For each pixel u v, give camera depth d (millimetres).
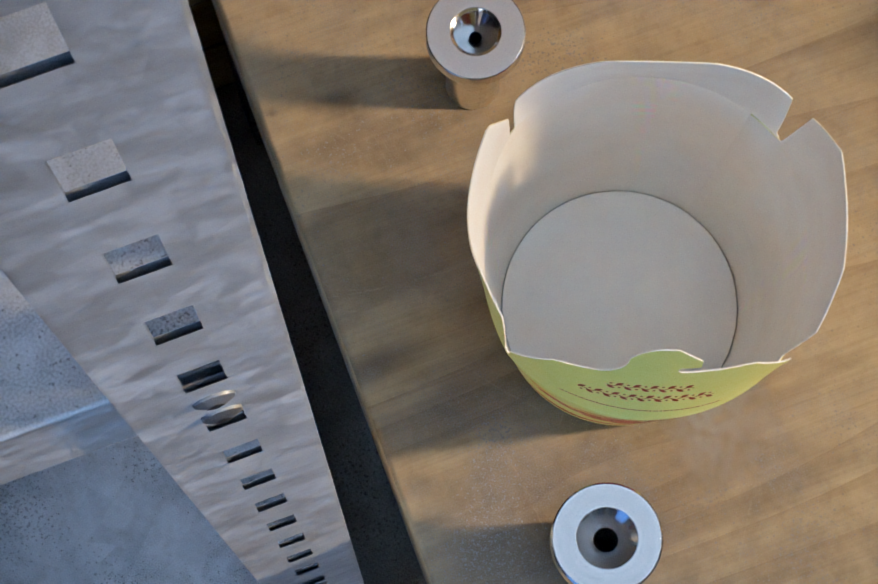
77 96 261
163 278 354
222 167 309
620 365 800
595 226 811
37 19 463
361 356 809
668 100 740
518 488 799
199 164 304
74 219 307
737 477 801
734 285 807
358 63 834
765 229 760
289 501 642
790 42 837
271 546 725
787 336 712
